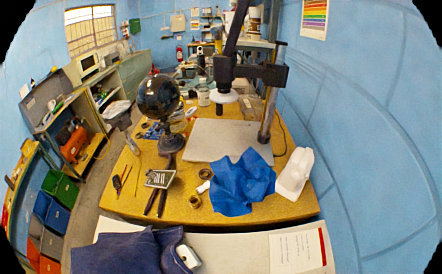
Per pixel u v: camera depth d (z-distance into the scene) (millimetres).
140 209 304
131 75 2161
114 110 301
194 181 371
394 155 118
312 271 203
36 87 561
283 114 594
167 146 430
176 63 3591
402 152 101
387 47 89
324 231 268
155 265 176
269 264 231
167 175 349
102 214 996
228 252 256
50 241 426
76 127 1216
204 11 2513
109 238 226
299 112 456
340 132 262
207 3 2473
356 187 204
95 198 1099
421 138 61
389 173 126
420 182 57
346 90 227
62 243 589
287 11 392
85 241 747
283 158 427
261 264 233
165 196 336
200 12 2640
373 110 162
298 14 330
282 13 437
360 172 198
